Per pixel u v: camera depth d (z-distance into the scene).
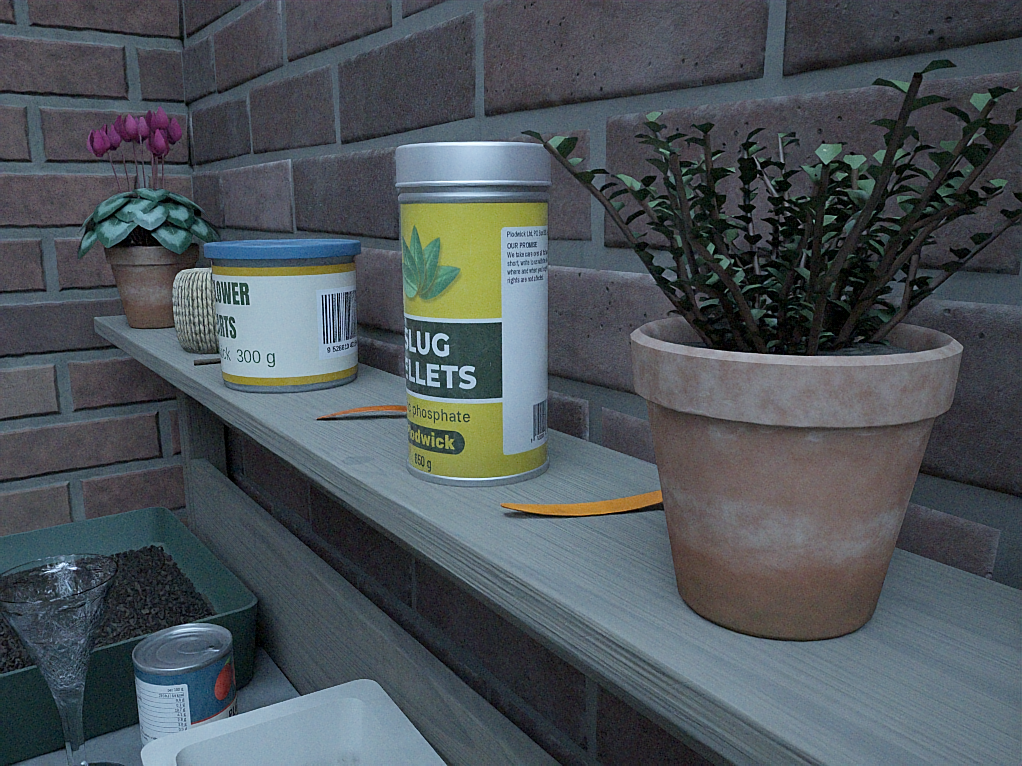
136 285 0.897
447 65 0.563
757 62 0.360
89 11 1.015
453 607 0.643
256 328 0.583
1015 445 0.291
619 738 0.493
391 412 0.537
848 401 0.220
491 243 0.373
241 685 0.810
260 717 0.596
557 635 0.285
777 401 0.223
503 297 0.380
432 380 0.390
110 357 1.090
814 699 0.223
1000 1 0.278
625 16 0.420
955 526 0.313
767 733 0.213
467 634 0.630
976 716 0.215
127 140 0.877
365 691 0.627
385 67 0.633
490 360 0.383
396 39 0.619
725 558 0.250
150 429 1.131
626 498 0.366
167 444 1.146
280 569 0.811
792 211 0.231
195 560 0.961
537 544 0.327
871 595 0.254
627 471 0.415
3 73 0.979
